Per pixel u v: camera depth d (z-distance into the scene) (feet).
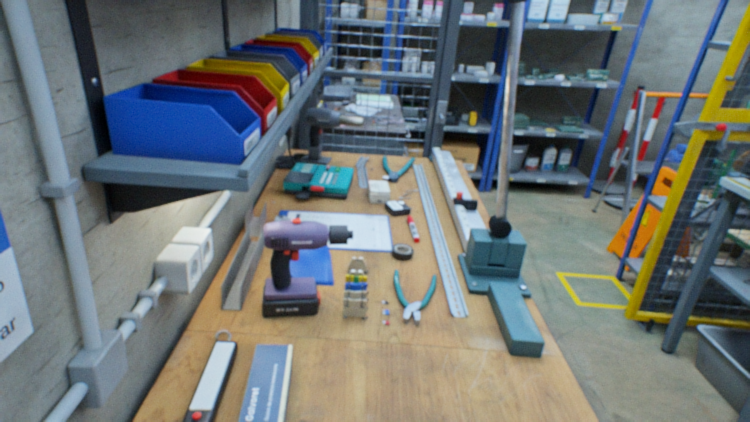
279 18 5.968
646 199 9.032
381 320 3.341
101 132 2.106
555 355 3.144
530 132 12.988
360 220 4.743
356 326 3.265
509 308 3.349
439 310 3.490
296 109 3.227
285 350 2.768
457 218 4.622
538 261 10.266
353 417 2.587
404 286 3.743
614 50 13.583
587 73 12.597
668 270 8.256
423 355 3.050
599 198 12.591
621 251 10.467
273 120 2.727
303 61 4.059
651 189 9.064
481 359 3.055
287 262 3.211
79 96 1.966
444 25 6.710
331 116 5.968
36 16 1.721
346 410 2.625
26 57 1.594
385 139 7.697
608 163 14.912
